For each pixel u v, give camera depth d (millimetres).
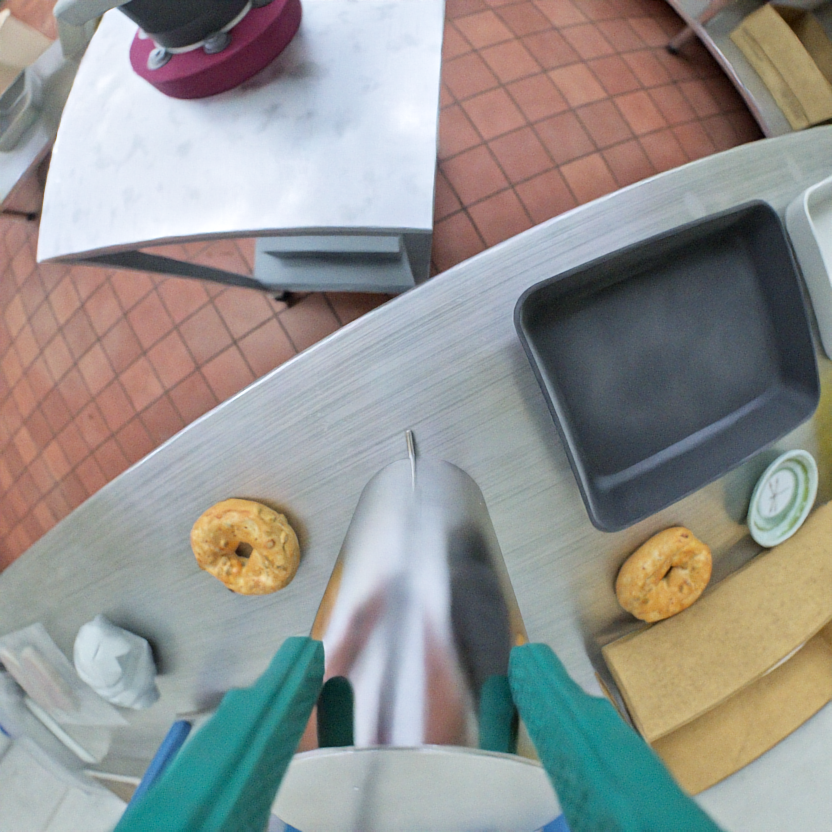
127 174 287
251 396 288
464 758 79
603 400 276
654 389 272
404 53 258
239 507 287
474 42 898
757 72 624
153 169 287
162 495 312
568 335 265
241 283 809
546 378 268
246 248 1095
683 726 362
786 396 255
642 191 239
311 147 284
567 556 313
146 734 425
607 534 307
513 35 882
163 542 325
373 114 275
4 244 1071
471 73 933
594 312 260
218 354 1180
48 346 1184
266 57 248
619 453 285
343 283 909
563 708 71
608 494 285
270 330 1157
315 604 333
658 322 259
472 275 262
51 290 1129
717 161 225
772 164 218
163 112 271
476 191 1037
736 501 297
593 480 290
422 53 257
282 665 88
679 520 303
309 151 285
